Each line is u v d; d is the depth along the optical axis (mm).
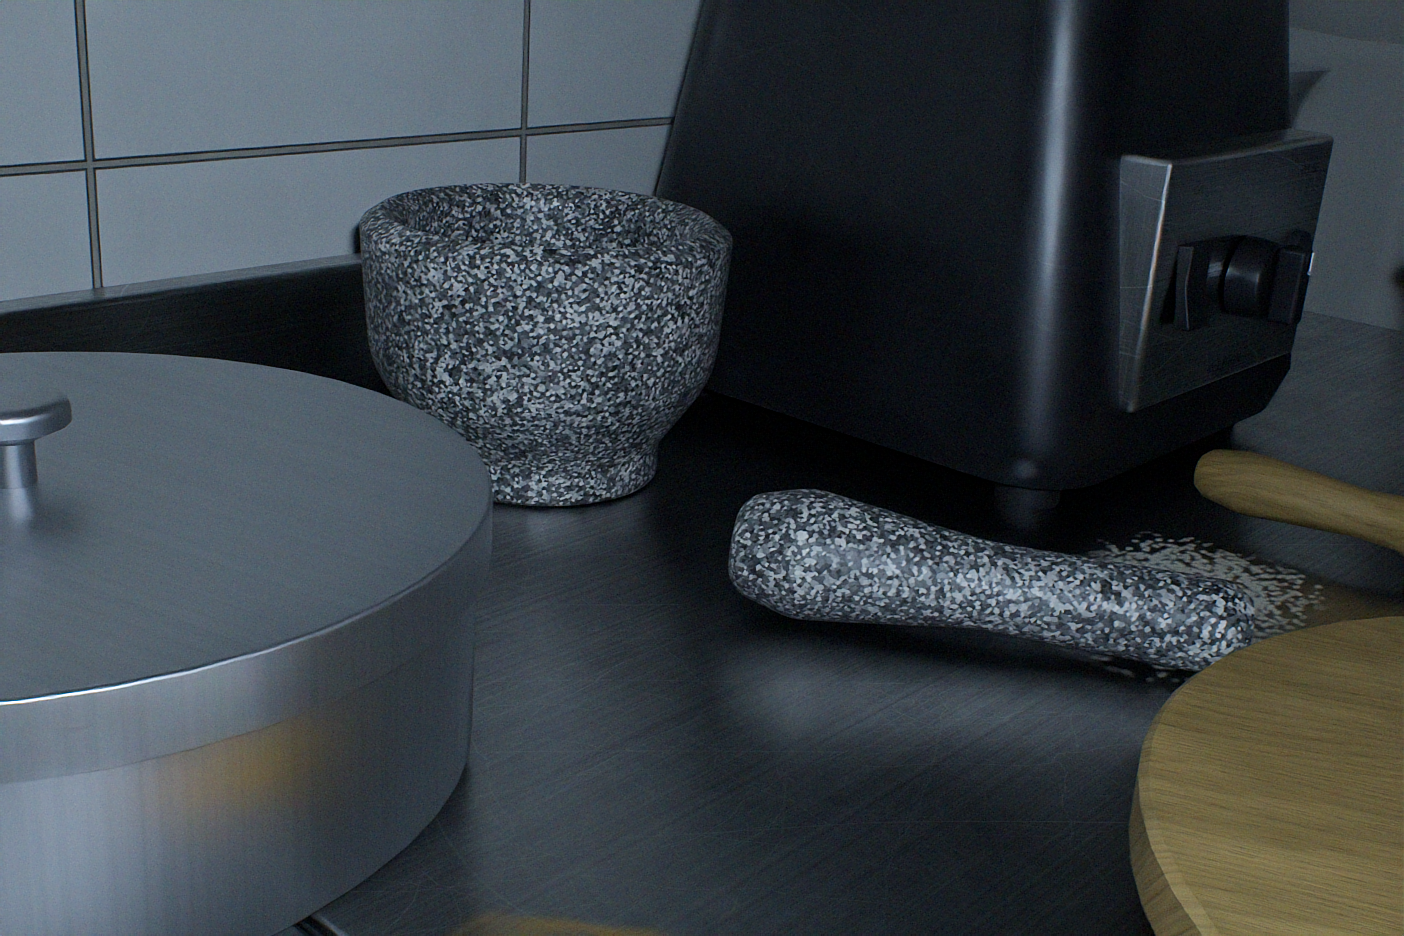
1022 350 556
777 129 614
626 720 416
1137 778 345
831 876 356
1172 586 455
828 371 609
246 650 289
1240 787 340
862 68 587
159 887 296
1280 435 693
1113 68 542
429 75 654
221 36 581
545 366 515
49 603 302
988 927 342
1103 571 459
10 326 523
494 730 407
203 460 379
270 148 608
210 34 577
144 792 288
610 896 344
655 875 352
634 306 516
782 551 461
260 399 425
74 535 333
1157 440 603
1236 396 645
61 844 283
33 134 539
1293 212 625
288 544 336
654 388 534
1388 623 427
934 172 571
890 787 394
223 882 304
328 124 624
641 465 571
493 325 510
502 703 421
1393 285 1016
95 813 284
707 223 569
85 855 286
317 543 337
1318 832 325
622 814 374
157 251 585
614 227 609
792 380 622
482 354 515
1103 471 578
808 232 609
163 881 296
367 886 341
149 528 339
